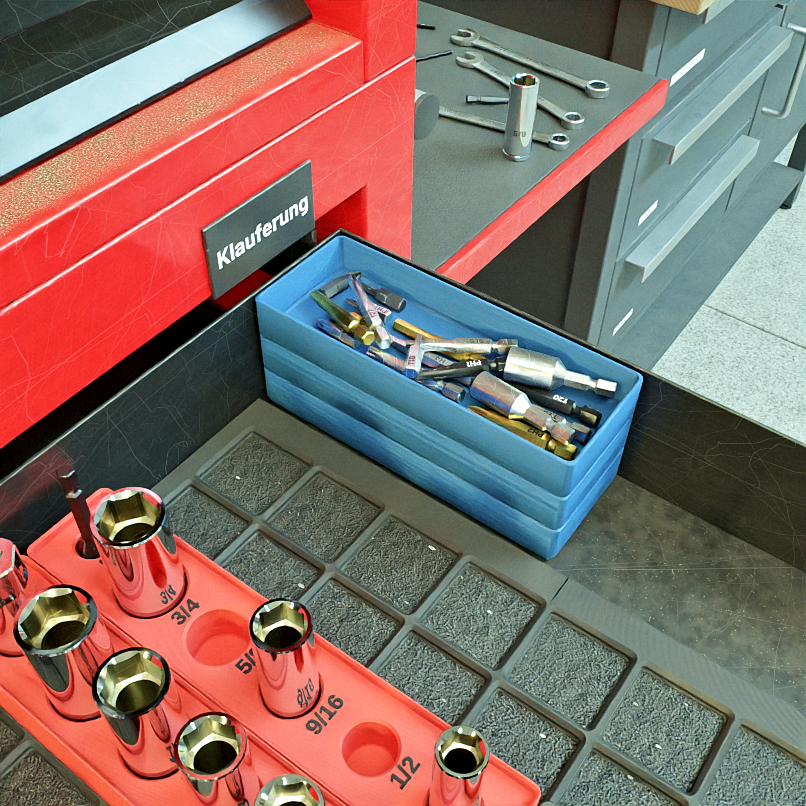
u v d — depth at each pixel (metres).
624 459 0.432
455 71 0.842
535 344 0.418
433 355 0.417
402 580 0.397
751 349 1.831
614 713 0.356
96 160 0.329
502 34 0.899
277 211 0.400
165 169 0.338
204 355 0.414
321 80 0.388
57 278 0.319
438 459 0.407
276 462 0.442
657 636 0.375
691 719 0.355
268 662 0.291
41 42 0.319
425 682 0.365
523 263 1.267
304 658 0.295
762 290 1.961
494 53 0.869
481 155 0.741
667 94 1.062
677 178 1.251
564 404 0.397
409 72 0.439
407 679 0.366
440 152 0.743
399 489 0.426
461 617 0.385
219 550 0.407
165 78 0.356
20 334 0.316
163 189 0.341
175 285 0.371
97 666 0.301
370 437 0.430
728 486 0.402
